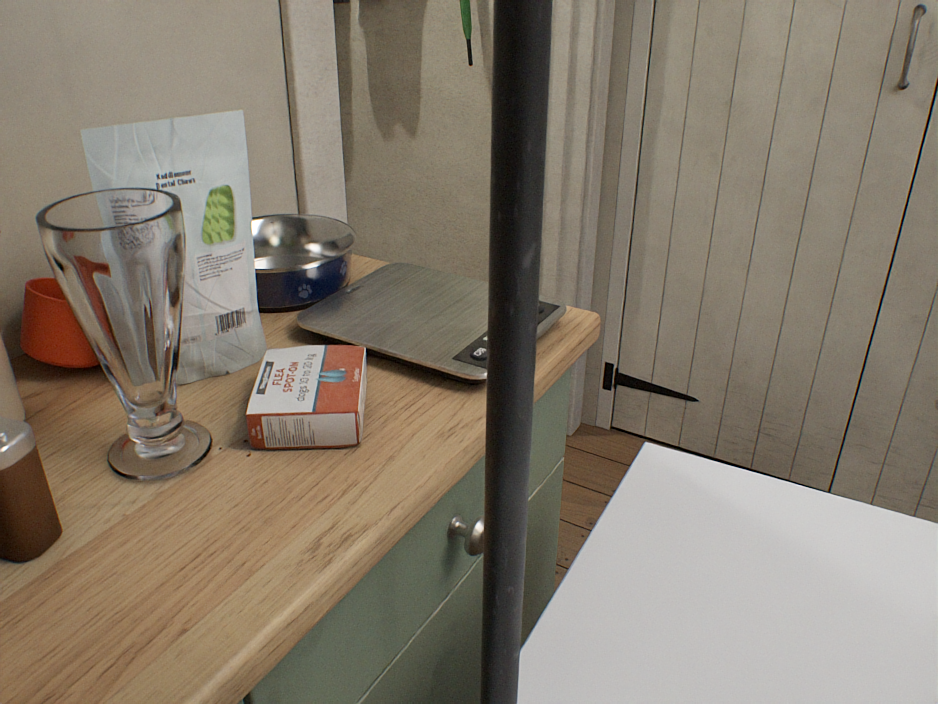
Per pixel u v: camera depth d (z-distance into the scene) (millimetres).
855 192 1574
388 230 2233
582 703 510
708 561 624
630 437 2093
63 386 668
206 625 442
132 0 726
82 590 464
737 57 1588
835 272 1657
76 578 473
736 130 1645
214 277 643
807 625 566
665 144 1735
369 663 600
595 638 557
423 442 598
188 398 652
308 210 988
